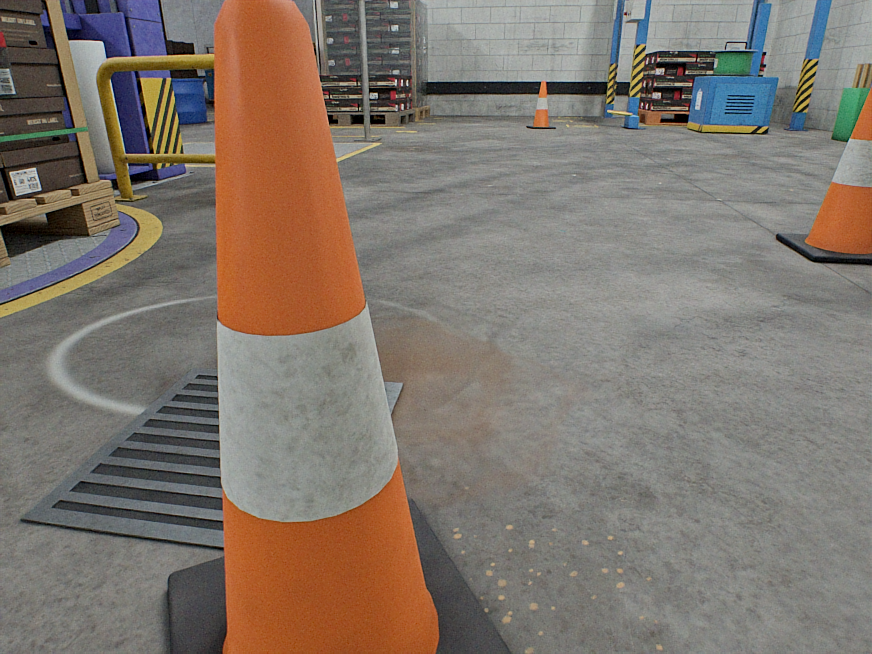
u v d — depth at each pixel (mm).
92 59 2167
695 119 5345
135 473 633
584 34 7349
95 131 2253
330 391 298
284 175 261
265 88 249
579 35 7363
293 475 304
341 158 3352
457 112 7995
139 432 705
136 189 2404
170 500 591
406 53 6693
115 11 2304
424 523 539
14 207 1378
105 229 1703
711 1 6973
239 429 304
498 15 7411
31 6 1411
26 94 1425
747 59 4926
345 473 314
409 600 378
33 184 1468
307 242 274
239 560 337
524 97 7779
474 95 7867
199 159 2081
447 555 503
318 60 7986
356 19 6569
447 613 446
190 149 3909
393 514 353
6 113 1366
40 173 1488
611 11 7192
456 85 7823
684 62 5876
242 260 273
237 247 273
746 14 6970
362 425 317
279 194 263
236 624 360
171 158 2097
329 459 306
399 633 370
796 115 5511
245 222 267
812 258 1385
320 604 330
